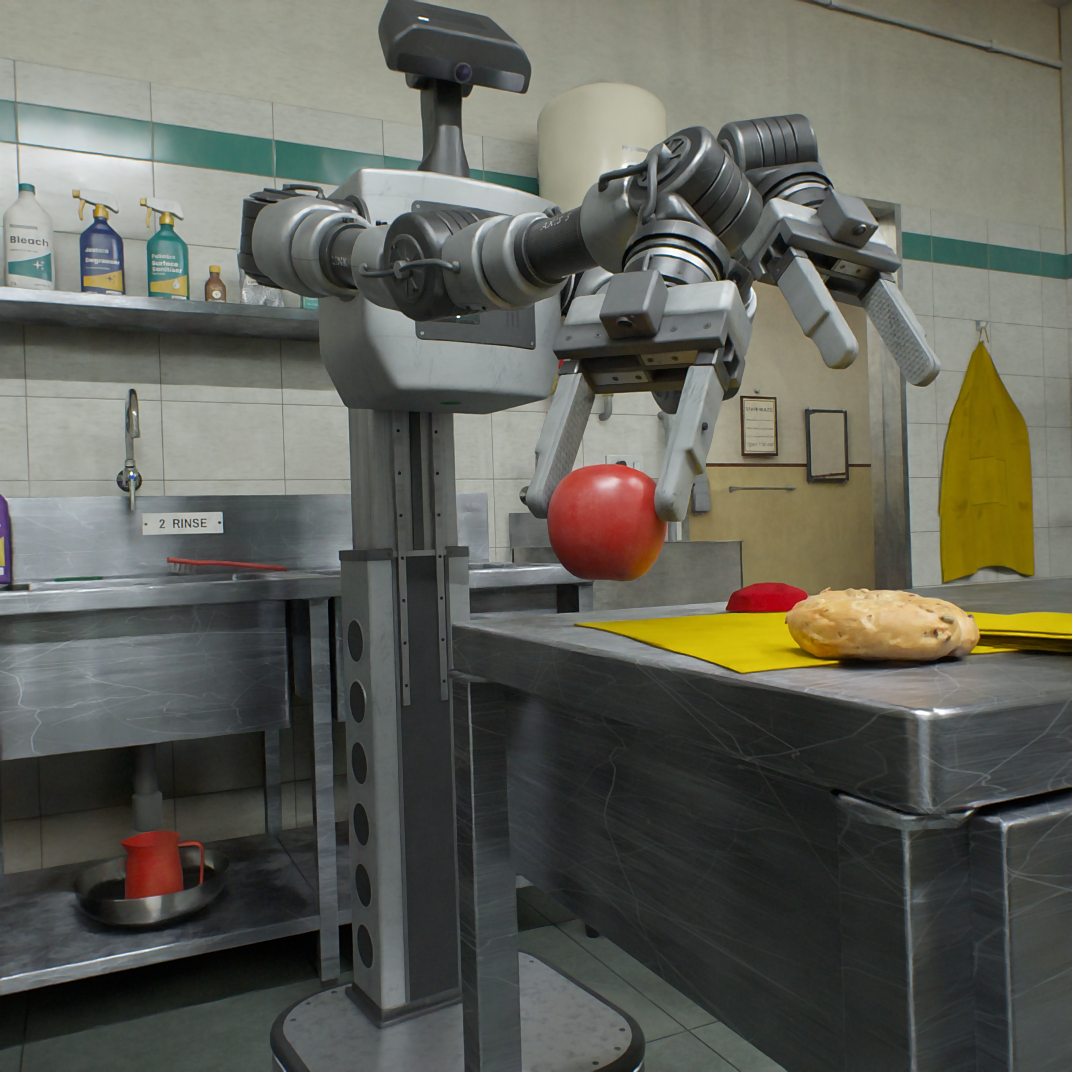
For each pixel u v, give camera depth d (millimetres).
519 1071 778
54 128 2305
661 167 635
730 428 6351
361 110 2635
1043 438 3807
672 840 559
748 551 6404
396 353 1153
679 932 555
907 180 3512
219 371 2462
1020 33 3780
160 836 1998
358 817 1381
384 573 1337
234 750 2468
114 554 2329
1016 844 358
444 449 1395
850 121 3396
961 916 369
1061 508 3849
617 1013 1335
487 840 768
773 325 6514
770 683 429
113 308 2143
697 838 536
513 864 770
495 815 772
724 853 514
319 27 2587
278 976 2057
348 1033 1304
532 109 2859
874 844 372
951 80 3614
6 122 2261
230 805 2463
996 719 365
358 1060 1235
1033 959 362
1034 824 363
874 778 371
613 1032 1284
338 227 1004
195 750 2427
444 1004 1365
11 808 2251
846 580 6770
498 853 772
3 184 2257
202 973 2083
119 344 2361
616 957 2096
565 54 2909
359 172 1147
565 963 2075
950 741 354
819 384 6682
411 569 1358
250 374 2495
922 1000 360
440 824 1377
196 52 2451
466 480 2751
